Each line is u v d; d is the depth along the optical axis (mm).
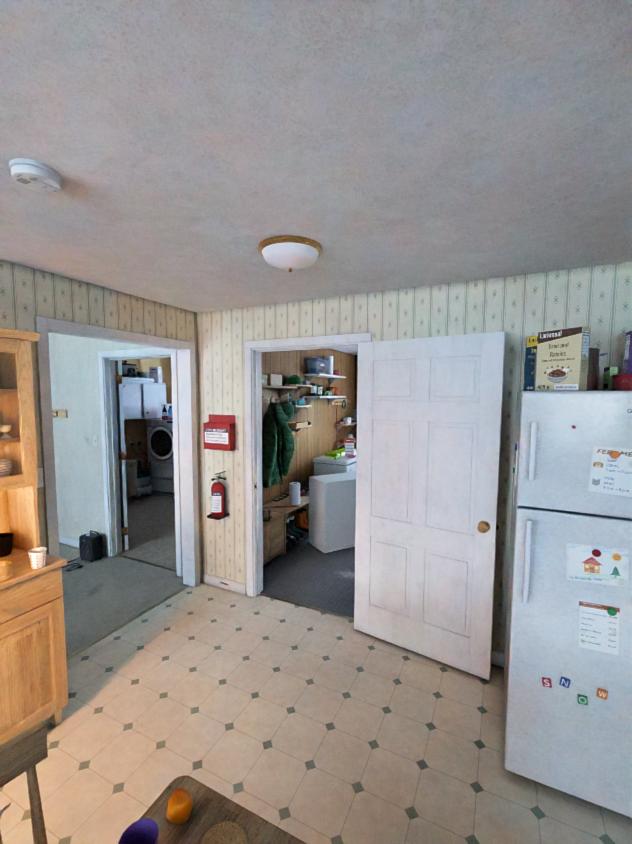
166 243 1781
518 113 951
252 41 760
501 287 2268
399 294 2530
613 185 1275
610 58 795
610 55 788
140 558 3974
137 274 2245
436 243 1768
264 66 818
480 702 2128
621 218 1512
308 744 1869
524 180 1247
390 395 2506
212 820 849
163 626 2813
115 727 1960
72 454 4184
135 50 781
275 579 3534
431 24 724
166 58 799
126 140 1058
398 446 2498
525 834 1489
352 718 2020
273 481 4283
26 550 2023
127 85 870
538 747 1635
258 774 1720
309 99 909
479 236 1689
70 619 2895
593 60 800
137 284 2450
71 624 2833
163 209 1453
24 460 1898
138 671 2356
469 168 1183
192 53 787
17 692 1766
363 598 2715
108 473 3945
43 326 2196
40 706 1864
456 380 2270
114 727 1960
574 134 1027
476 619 2292
